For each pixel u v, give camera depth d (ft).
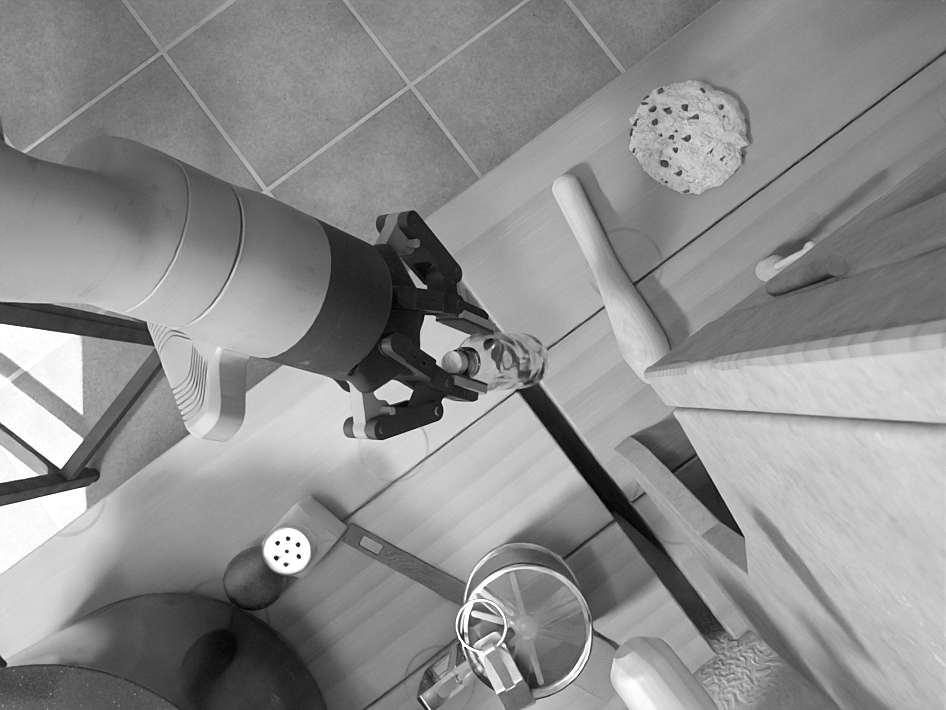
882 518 0.676
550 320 2.416
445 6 5.438
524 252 2.428
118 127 5.407
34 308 3.305
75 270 0.972
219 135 5.399
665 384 1.091
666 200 2.434
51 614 2.377
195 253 1.069
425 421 1.546
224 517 2.390
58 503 5.268
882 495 0.639
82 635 1.937
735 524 2.377
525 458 2.393
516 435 2.397
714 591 2.367
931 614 0.732
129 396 4.867
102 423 4.859
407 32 5.430
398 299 1.452
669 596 2.367
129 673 1.737
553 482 2.388
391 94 5.407
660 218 2.431
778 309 0.844
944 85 2.448
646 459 2.202
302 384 2.410
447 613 2.369
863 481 0.657
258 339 1.212
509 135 5.385
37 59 5.438
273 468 2.397
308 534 2.085
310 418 2.404
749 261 2.422
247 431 2.404
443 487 2.390
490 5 5.436
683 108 2.390
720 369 0.804
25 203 0.865
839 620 1.113
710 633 2.613
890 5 2.463
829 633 1.266
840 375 0.556
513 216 2.435
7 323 3.190
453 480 2.391
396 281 1.490
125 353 5.321
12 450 4.854
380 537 2.383
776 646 2.041
